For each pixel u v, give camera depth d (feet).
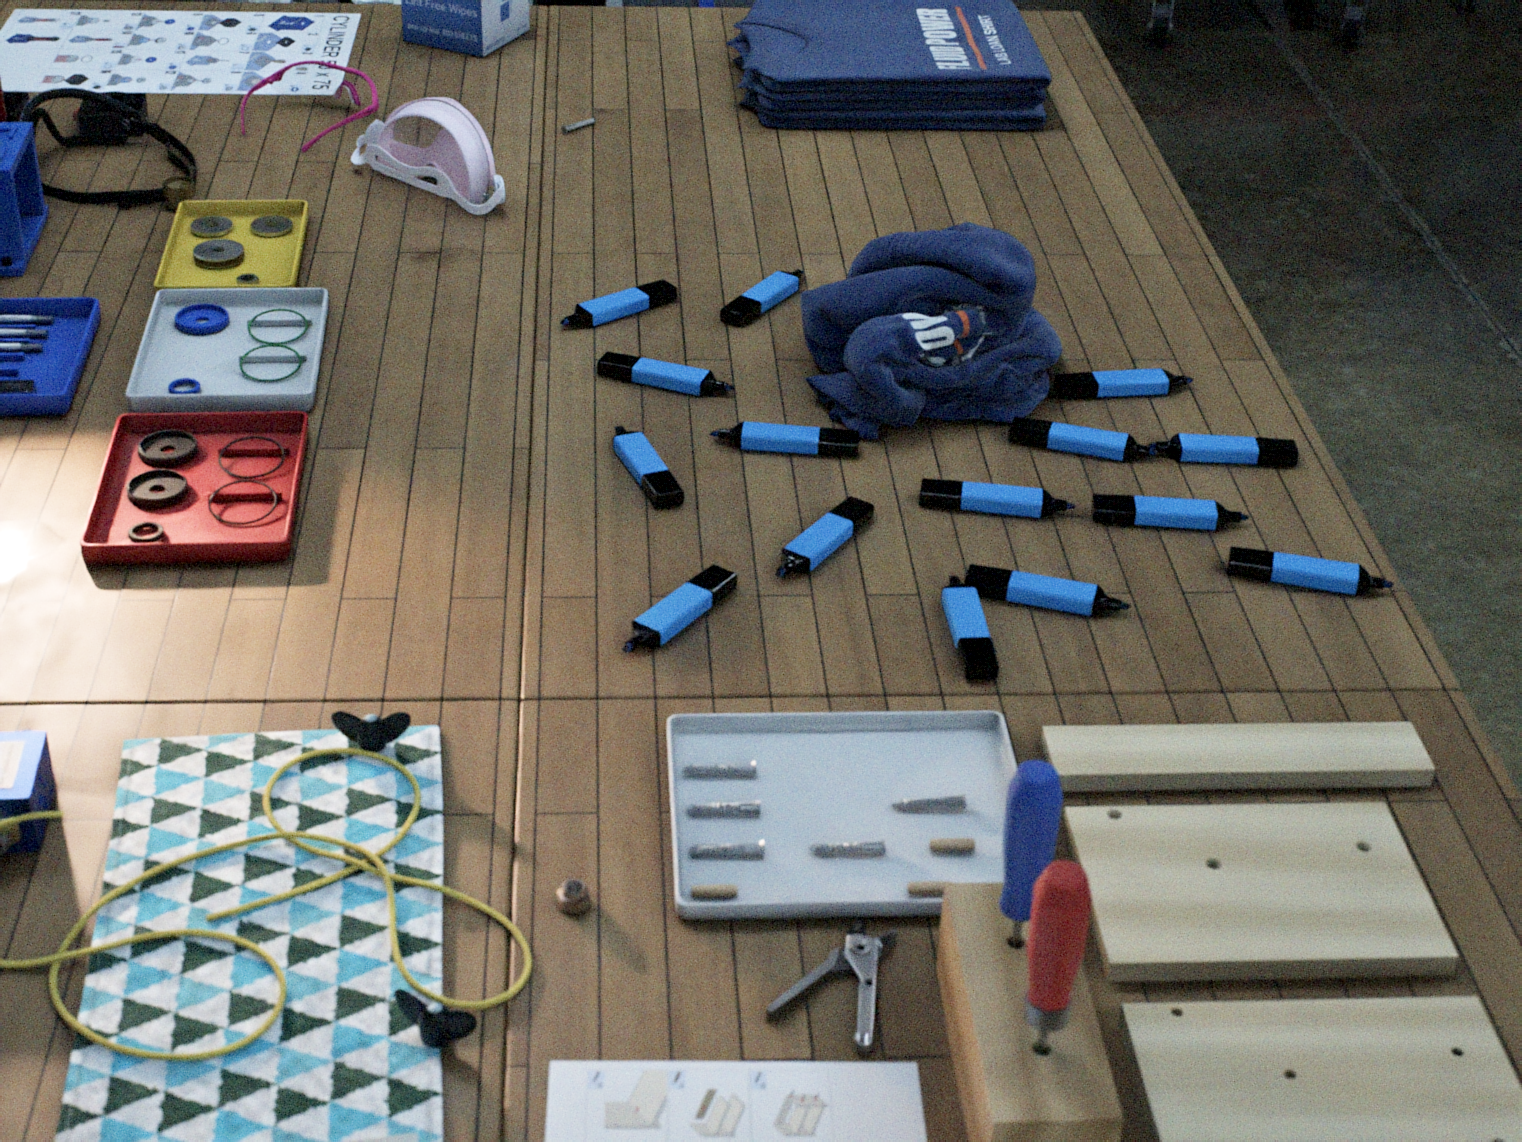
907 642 5.439
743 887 4.644
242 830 4.739
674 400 6.440
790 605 5.560
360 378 6.491
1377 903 4.602
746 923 4.565
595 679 5.267
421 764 4.949
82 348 6.458
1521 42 18.102
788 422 6.351
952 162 8.012
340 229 7.359
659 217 7.523
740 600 5.571
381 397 6.399
